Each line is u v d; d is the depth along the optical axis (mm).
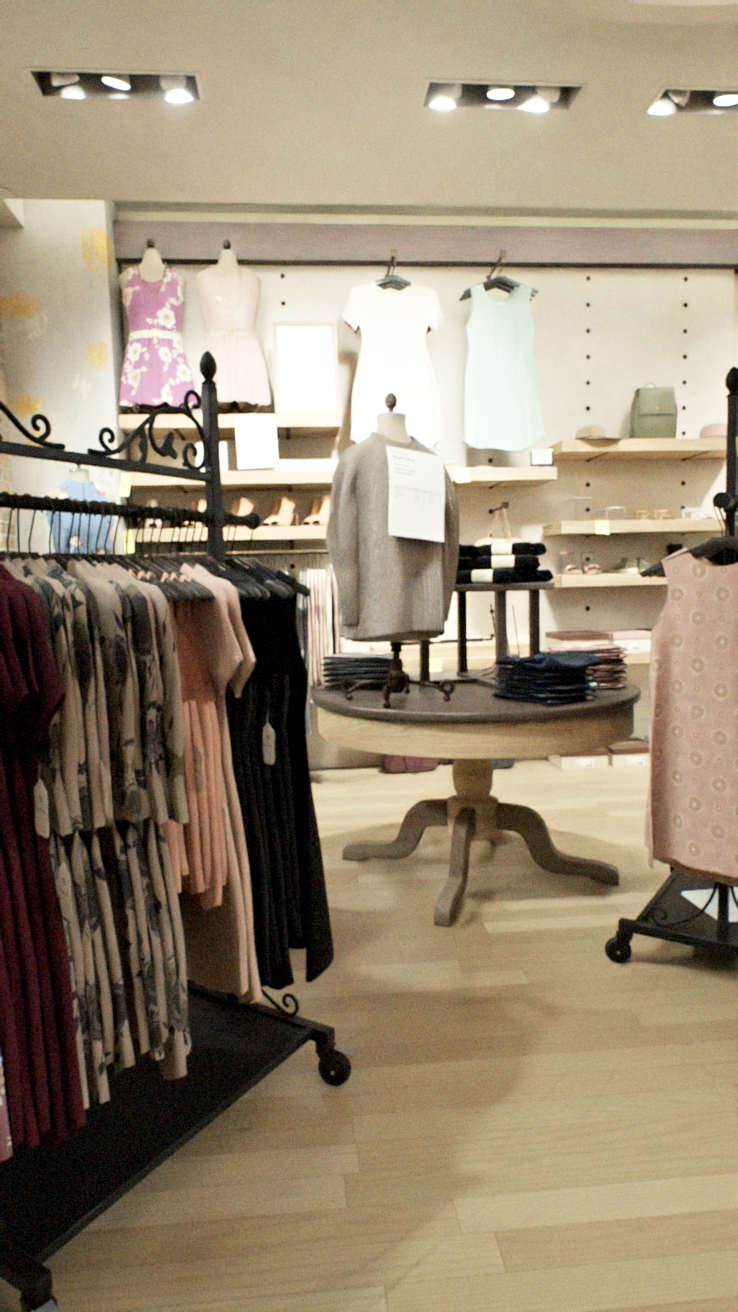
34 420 1413
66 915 1223
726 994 2142
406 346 4485
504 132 3459
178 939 1421
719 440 4595
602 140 3541
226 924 1618
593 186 3953
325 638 4269
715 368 4927
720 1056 1866
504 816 3030
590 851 3300
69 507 1472
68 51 2871
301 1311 1236
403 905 2793
